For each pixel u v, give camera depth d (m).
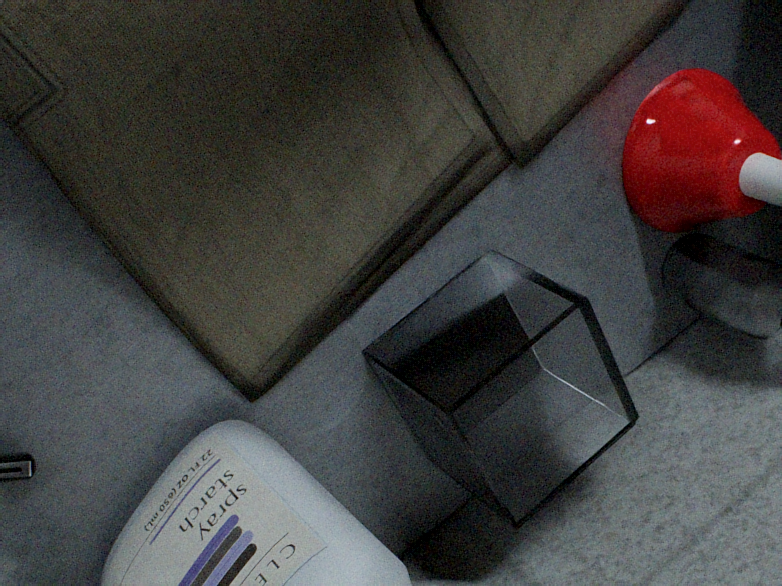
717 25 0.560
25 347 0.423
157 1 0.345
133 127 0.378
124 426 0.462
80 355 0.438
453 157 0.496
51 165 0.377
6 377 0.423
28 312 0.418
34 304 0.418
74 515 0.464
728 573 0.515
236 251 0.453
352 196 0.475
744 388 0.596
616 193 0.568
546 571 0.550
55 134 0.367
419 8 0.457
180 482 0.460
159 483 0.469
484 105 0.494
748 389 0.595
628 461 0.585
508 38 0.486
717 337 0.632
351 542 0.403
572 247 0.566
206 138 0.402
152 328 0.452
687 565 0.525
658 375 0.625
